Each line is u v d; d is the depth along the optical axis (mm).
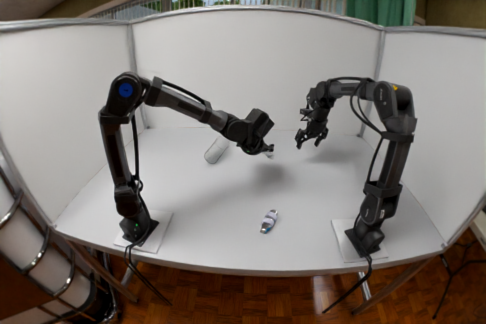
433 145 537
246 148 533
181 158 856
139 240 435
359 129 1109
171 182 709
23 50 259
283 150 933
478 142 321
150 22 783
